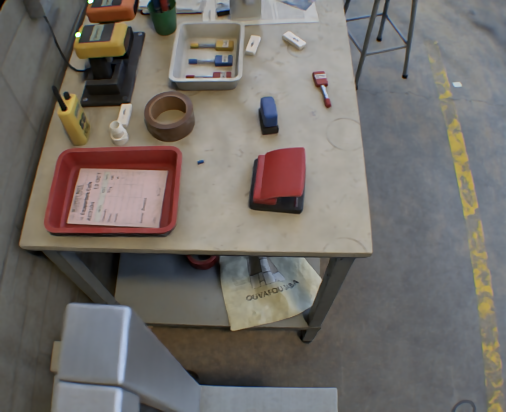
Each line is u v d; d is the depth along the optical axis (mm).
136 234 943
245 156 1014
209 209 962
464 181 2008
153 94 1094
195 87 1080
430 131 2124
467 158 2059
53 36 1087
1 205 901
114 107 1082
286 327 1513
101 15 999
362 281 1830
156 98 1027
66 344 393
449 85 2245
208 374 1696
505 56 2345
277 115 990
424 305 1781
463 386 1642
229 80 1041
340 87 1090
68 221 951
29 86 990
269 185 923
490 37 2408
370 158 2065
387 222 1933
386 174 2029
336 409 887
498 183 2002
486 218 1930
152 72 1124
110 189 980
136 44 1148
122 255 1629
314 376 1683
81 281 1182
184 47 1149
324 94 1069
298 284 1568
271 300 1538
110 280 1647
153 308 1548
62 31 1138
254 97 1081
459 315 1758
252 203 948
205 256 1620
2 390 884
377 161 2058
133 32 1168
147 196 970
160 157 991
